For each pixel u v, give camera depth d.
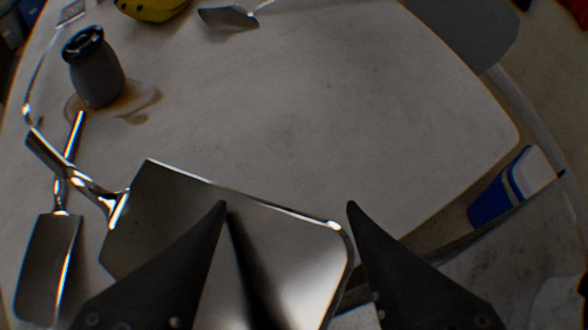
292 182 0.281
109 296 0.056
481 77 1.598
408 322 0.056
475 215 1.027
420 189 0.291
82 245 0.222
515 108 1.513
